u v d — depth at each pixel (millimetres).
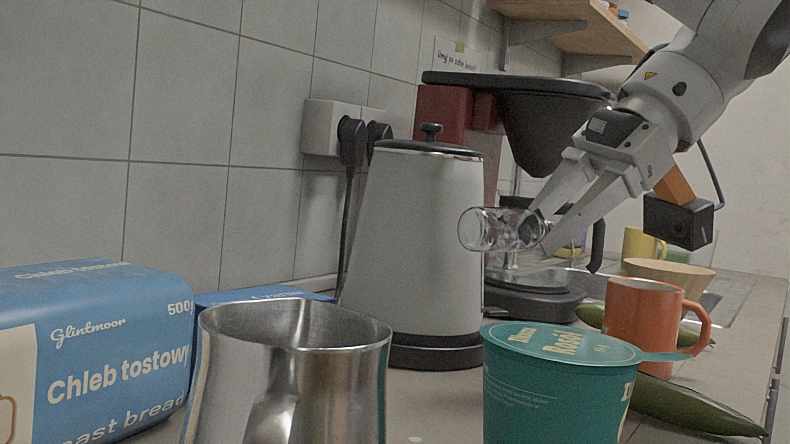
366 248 778
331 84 1047
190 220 842
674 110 693
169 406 524
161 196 799
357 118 1031
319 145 987
